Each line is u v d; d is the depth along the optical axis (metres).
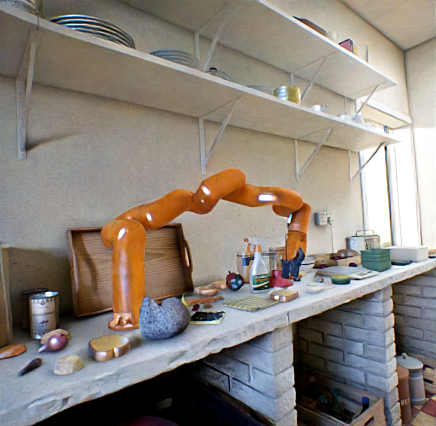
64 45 0.864
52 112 1.100
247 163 1.706
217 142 1.427
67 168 1.121
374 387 1.530
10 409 0.527
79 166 1.148
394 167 3.378
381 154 3.440
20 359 0.712
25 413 0.539
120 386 0.642
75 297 1.017
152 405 1.135
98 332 0.877
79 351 0.742
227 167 1.610
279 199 1.160
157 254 1.284
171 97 1.256
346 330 1.633
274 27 1.515
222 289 1.362
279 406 0.984
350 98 2.472
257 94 1.283
